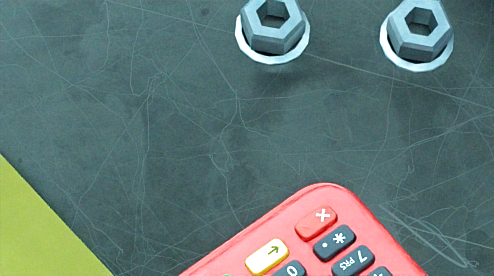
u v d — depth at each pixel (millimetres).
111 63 461
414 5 455
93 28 467
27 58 462
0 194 434
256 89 457
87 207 440
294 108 454
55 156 447
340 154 448
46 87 458
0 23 468
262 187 443
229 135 450
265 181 444
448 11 470
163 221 438
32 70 460
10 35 466
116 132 451
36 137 450
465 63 461
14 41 465
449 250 434
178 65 461
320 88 457
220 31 466
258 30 451
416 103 455
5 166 438
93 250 434
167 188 443
